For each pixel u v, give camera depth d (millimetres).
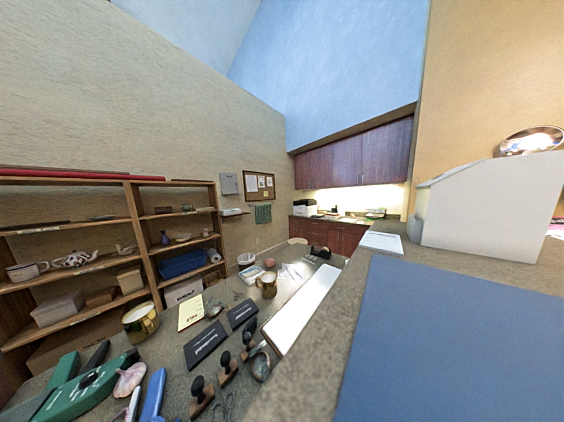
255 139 1962
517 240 230
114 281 1030
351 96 1554
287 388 95
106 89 915
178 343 365
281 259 852
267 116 2094
